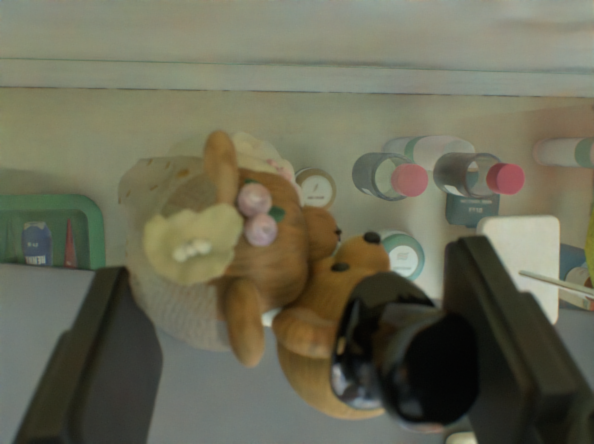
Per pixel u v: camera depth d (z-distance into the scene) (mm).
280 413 214
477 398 96
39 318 193
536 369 76
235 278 105
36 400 87
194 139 193
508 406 81
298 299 118
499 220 217
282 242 109
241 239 105
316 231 124
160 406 205
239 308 98
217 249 93
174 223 97
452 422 92
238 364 208
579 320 233
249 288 101
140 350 105
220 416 210
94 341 88
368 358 92
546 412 75
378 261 121
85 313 93
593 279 229
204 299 108
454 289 105
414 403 89
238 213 106
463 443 225
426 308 93
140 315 107
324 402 113
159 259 94
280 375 212
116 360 91
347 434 221
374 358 90
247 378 210
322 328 100
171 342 202
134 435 97
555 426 76
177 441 208
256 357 99
